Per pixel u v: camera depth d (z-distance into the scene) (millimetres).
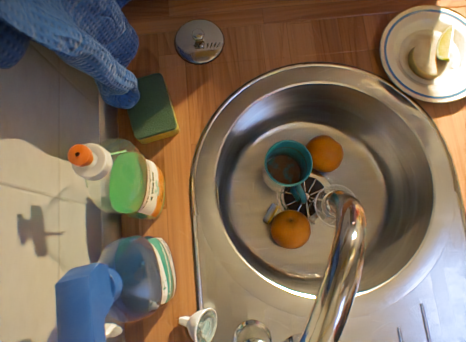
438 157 547
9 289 292
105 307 281
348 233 249
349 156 704
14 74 326
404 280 513
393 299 508
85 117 481
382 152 669
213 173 543
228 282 513
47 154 372
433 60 575
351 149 705
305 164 642
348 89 578
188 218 534
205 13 599
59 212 386
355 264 235
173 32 592
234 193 689
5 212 296
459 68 572
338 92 596
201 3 602
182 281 516
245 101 565
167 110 532
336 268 234
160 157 552
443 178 541
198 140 556
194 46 579
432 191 542
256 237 674
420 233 544
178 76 577
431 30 586
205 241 524
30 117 346
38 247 340
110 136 543
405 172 620
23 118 334
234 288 512
